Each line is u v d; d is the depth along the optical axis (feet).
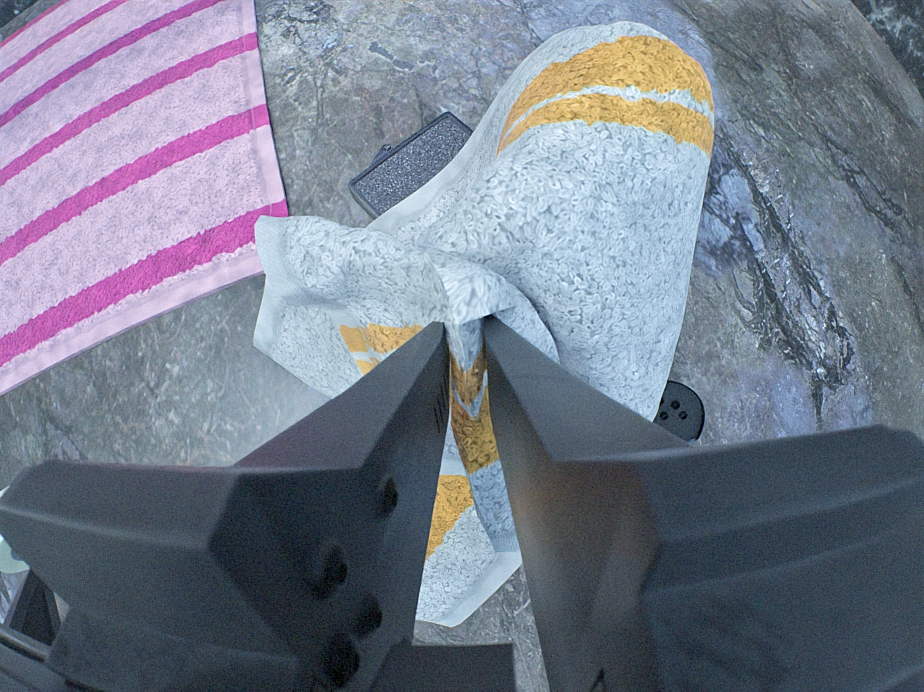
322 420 0.192
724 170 0.746
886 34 0.876
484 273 0.282
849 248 0.737
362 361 0.442
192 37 0.747
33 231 0.662
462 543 0.539
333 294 0.365
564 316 0.388
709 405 0.669
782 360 0.688
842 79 0.833
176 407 0.636
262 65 0.748
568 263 0.344
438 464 0.282
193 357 0.650
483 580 0.547
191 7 0.765
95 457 0.614
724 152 0.753
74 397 0.628
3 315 0.631
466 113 0.739
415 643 0.594
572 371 0.451
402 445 0.207
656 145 0.327
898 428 0.677
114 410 0.629
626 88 0.325
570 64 0.354
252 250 0.668
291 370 0.584
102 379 0.637
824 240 0.735
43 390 0.626
